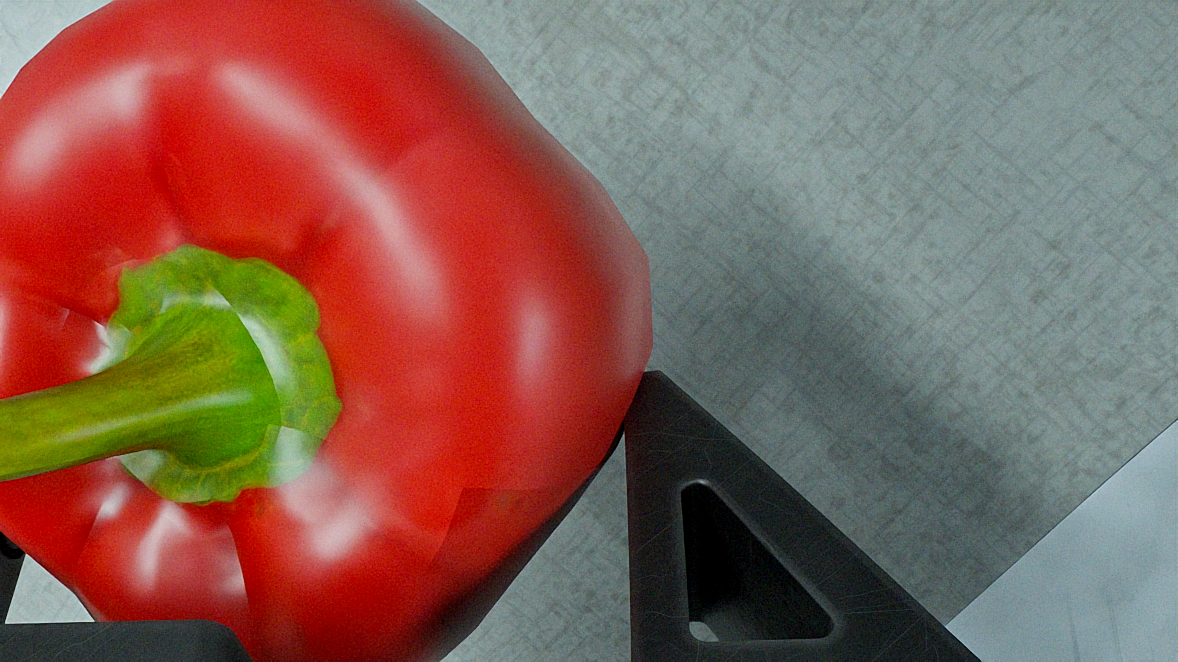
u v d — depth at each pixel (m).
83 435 0.094
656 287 0.207
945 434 0.201
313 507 0.100
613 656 0.236
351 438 0.097
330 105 0.084
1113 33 0.170
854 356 0.201
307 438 0.100
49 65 0.096
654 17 0.190
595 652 0.237
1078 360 0.189
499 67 0.201
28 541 0.121
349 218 0.087
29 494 0.116
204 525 0.110
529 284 0.084
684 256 0.204
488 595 0.104
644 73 0.194
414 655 0.104
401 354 0.089
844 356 0.201
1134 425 0.190
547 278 0.084
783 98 0.189
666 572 0.088
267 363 0.099
